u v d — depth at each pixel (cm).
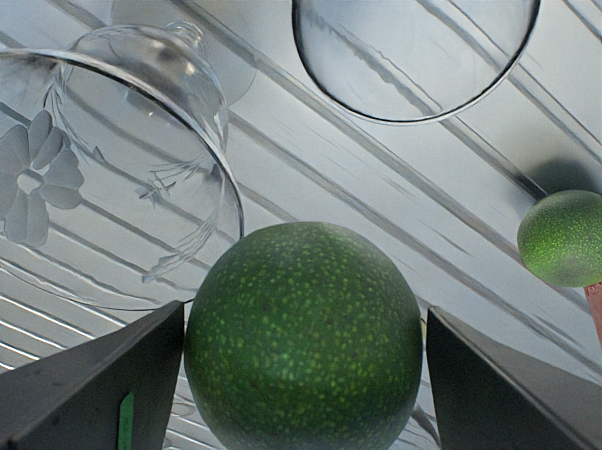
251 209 41.1
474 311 47.2
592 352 49.7
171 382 11.9
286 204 40.4
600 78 31.0
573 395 7.6
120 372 9.0
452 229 40.5
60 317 54.3
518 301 45.6
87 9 31.1
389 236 41.7
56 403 7.1
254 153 37.3
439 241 41.5
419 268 43.9
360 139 36.2
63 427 7.2
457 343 10.5
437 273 44.1
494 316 47.4
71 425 7.4
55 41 32.7
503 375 8.5
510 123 33.6
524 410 7.7
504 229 40.0
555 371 8.6
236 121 36.4
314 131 35.5
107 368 8.5
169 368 11.7
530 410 7.5
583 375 52.5
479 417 9.3
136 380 9.8
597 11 29.5
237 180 39.3
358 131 36.5
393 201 39.1
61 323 55.3
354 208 40.1
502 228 39.9
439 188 37.9
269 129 35.7
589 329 47.4
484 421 9.1
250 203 40.6
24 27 32.3
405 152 36.0
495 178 36.8
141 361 10.0
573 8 28.5
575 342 48.9
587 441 6.3
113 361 8.7
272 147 37.5
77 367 8.3
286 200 40.1
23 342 58.6
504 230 40.1
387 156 37.5
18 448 6.2
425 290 45.8
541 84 31.6
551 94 32.0
